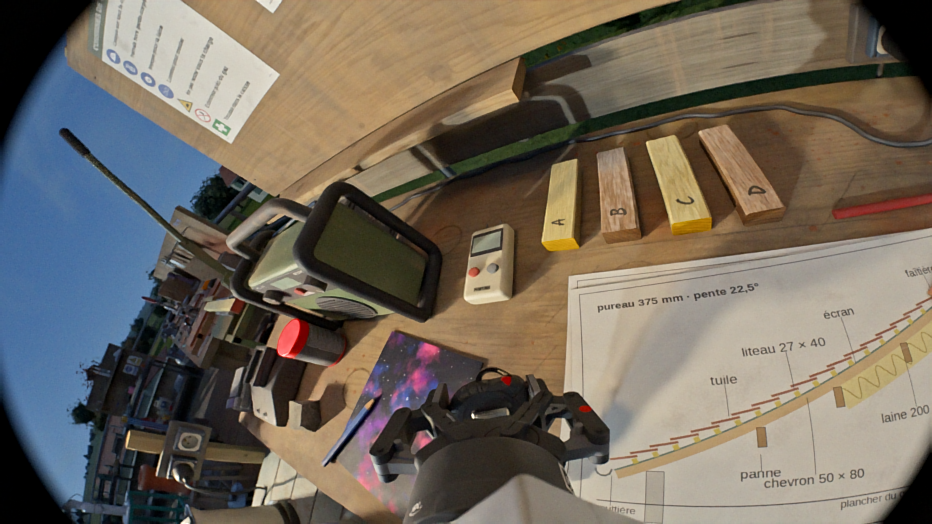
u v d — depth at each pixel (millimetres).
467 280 396
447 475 104
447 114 354
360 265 367
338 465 380
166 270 2271
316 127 519
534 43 327
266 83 420
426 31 328
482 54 354
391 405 385
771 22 213
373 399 401
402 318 469
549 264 371
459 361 364
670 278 277
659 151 332
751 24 226
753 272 233
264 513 451
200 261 843
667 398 226
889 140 177
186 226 1153
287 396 504
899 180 168
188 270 809
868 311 158
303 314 488
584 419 164
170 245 1487
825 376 161
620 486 206
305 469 411
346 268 348
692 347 235
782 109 279
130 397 2988
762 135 286
